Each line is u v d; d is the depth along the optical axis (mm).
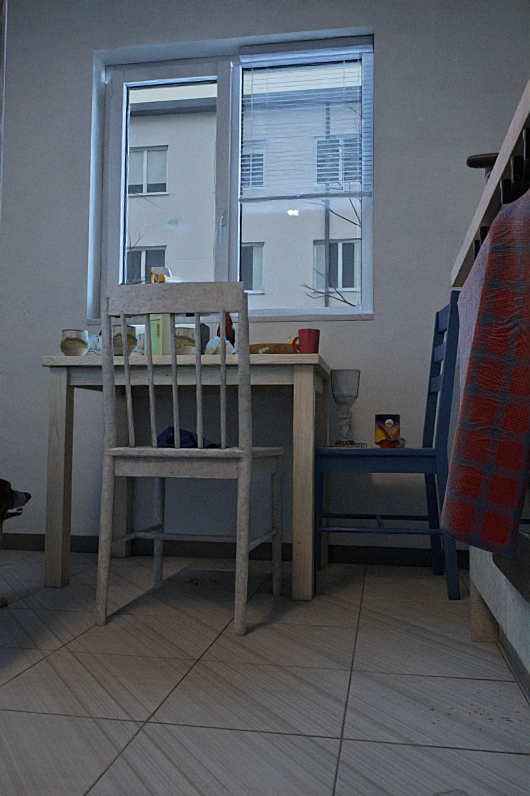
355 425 2702
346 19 2798
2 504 1929
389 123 2745
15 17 3054
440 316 2474
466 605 2024
